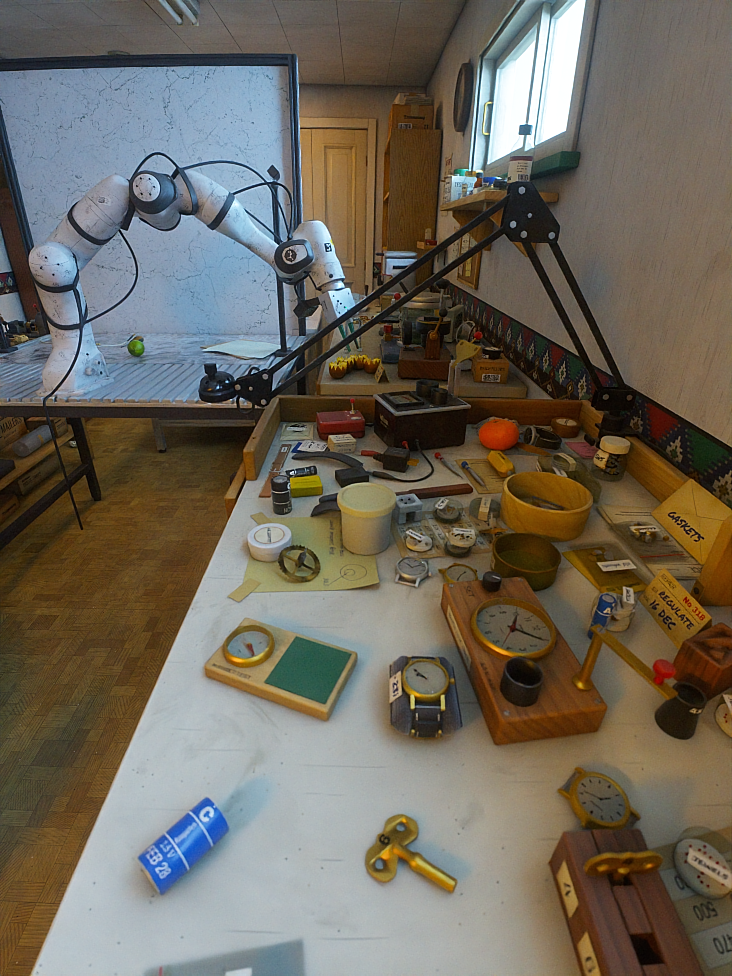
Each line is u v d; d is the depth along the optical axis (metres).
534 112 1.479
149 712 0.381
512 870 0.288
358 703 0.394
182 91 1.689
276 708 0.388
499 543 0.569
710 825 0.310
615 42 0.861
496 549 0.569
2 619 1.701
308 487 0.691
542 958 0.250
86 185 1.829
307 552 0.554
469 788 0.333
